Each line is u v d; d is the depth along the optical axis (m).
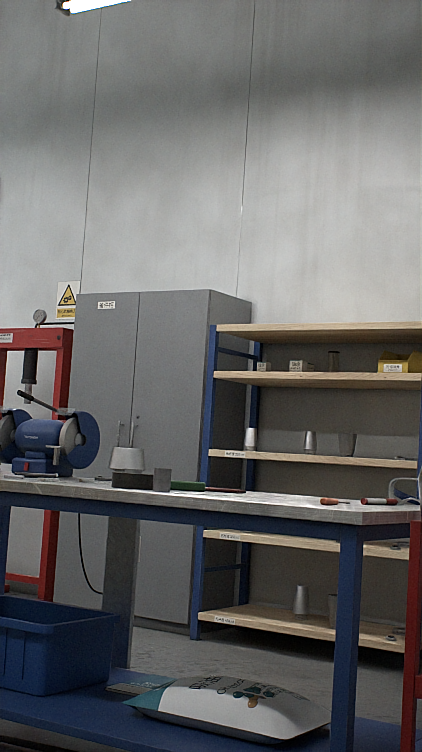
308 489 5.520
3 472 3.537
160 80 6.342
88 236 6.514
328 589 5.398
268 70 5.934
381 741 2.658
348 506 2.462
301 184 5.740
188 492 2.720
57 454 3.291
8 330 6.279
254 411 5.694
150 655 4.738
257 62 5.980
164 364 5.539
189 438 5.405
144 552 5.478
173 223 6.175
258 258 5.837
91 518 5.688
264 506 2.364
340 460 4.883
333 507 2.344
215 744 2.530
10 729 3.357
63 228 6.631
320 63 5.758
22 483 2.756
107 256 6.416
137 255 6.293
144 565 5.470
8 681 2.955
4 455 3.459
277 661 4.790
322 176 5.676
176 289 6.113
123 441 5.628
